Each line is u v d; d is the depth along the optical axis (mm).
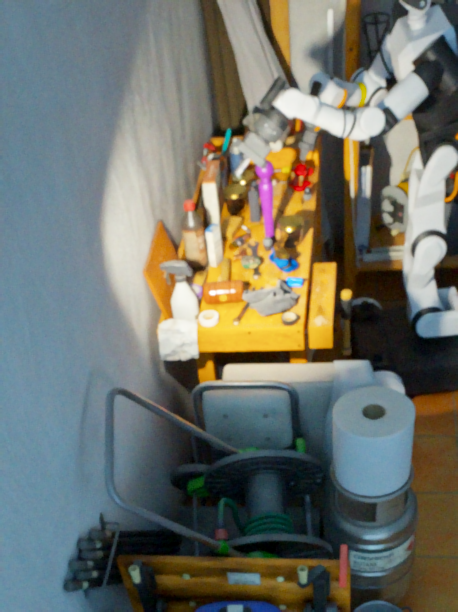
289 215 2888
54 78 1846
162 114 2834
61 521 1949
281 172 3268
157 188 2784
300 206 3085
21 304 1697
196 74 3382
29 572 1766
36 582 1805
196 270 2957
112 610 2373
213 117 3773
